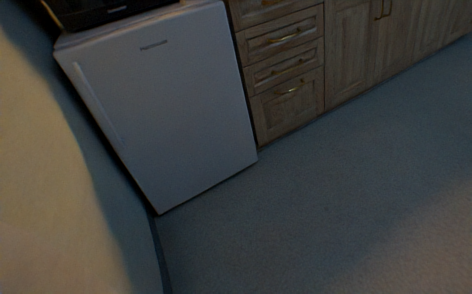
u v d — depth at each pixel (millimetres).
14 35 660
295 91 1281
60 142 584
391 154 1258
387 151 1278
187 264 969
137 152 937
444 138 1281
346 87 1485
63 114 671
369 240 939
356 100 1663
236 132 1143
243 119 1131
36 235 416
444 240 910
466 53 1930
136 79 824
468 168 1125
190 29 843
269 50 1084
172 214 1169
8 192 405
